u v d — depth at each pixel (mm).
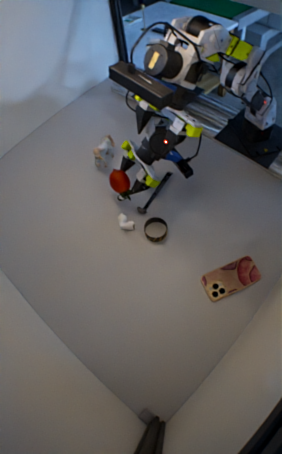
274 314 417
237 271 706
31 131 1050
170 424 495
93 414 379
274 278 695
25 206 885
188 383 603
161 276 733
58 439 234
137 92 431
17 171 963
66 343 674
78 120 1052
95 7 891
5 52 765
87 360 651
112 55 1113
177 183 863
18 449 172
